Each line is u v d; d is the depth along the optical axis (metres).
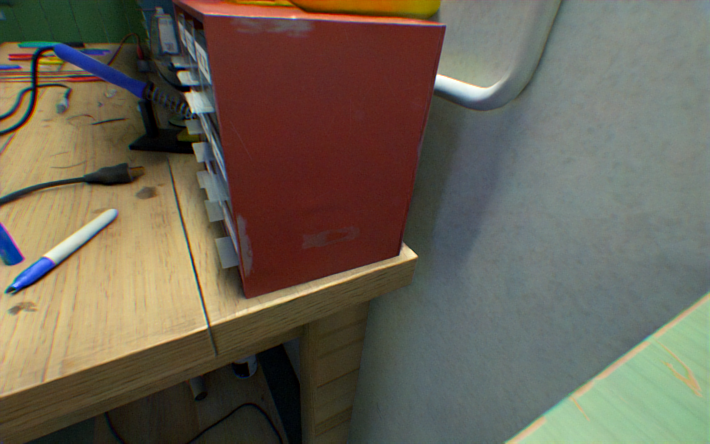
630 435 0.084
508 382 0.297
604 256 0.205
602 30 0.180
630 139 0.180
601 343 0.218
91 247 0.309
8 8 1.656
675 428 0.087
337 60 0.197
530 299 0.258
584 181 0.205
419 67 0.224
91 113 0.609
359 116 0.223
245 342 0.276
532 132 0.227
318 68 0.194
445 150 0.302
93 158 0.460
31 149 0.470
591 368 0.228
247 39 0.170
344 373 0.448
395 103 0.231
